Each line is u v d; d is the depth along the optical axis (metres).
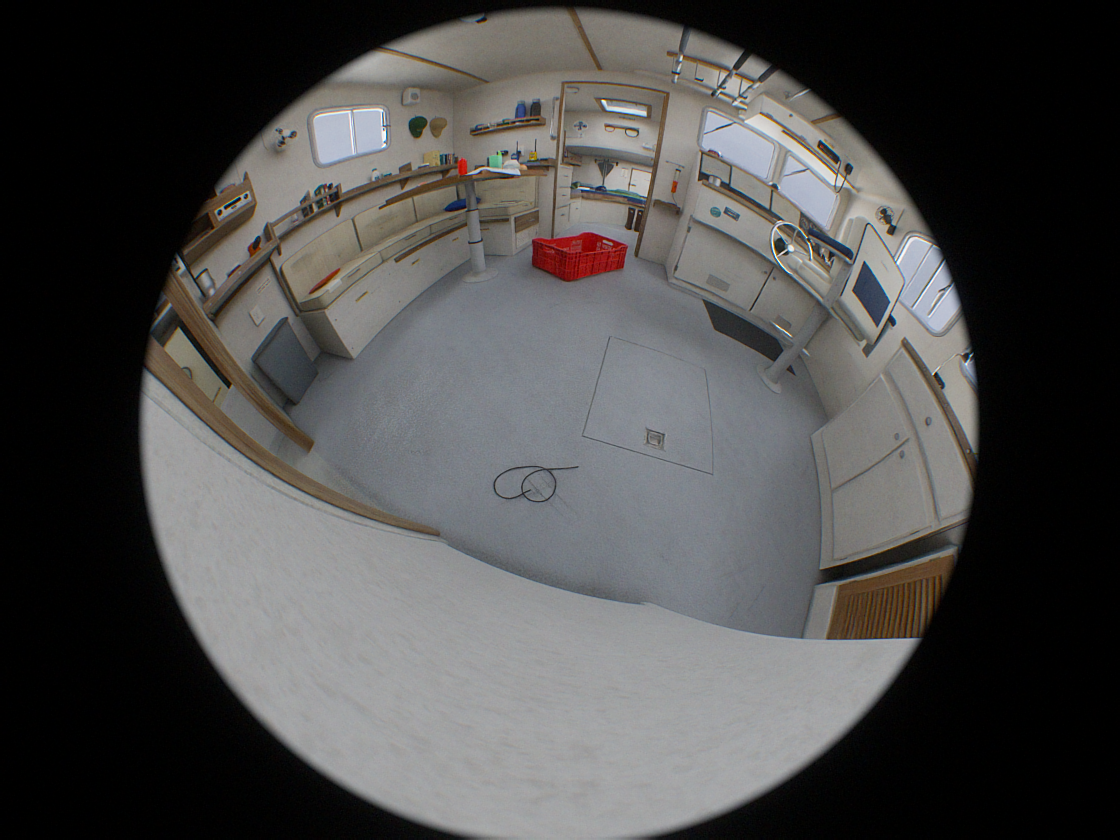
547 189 1.319
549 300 1.154
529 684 0.072
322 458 0.626
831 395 0.890
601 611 0.320
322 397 0.777
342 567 0.098
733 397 0.894
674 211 1.191
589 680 0.087
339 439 0.678
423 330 1.006
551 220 1.608
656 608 0.413
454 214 1.107
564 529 0.604
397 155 0.492
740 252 0.971
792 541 0.546
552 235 1.744
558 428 0.761
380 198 0.722
